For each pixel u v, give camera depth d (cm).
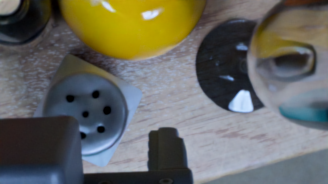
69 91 30.5
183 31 34.7
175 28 34.0
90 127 30.7
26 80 39.7
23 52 39.6
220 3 41.1
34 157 16.0
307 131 41.9
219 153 41.3
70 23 34.8
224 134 41.3
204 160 41.1
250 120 41.5
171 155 22.5
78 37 35.5
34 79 39.7
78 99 30.6
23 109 39.7
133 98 34.2
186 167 21.4
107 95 30.7
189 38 40.9
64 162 16.0
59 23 39.9
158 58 40.7
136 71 40.5
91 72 30.7
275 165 135.8
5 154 16.2
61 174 15.6
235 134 41.4
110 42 34.0
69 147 16.9
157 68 40.7
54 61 39.9
